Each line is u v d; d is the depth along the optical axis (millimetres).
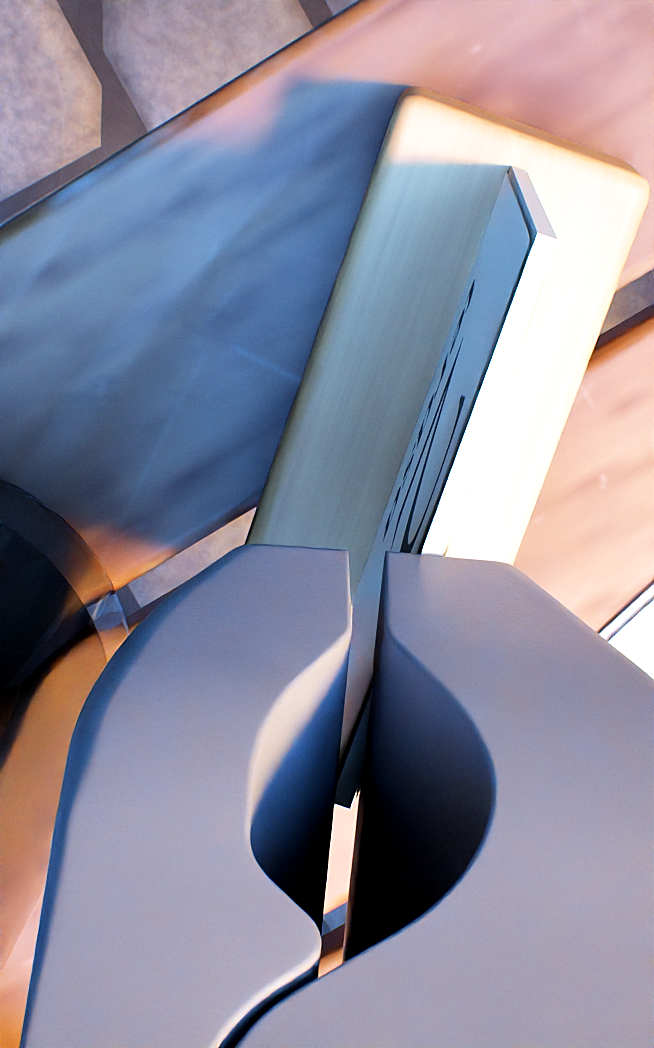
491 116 364
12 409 393
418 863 251
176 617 250
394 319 359
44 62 1091
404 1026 195
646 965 203
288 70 379
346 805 282
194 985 197
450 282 357
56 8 1091
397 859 257
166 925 203
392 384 361
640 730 234
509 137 352
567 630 255
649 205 381
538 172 353
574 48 376
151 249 386
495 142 352
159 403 392
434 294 358
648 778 226
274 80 379
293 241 385
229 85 381
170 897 206
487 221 355
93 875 207
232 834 213
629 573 396
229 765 222
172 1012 194
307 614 253
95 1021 193
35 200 1113
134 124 1103
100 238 386
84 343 390
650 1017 198
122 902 205
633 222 355
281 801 243
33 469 396
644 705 239
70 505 397
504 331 268
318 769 253
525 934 205
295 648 245
